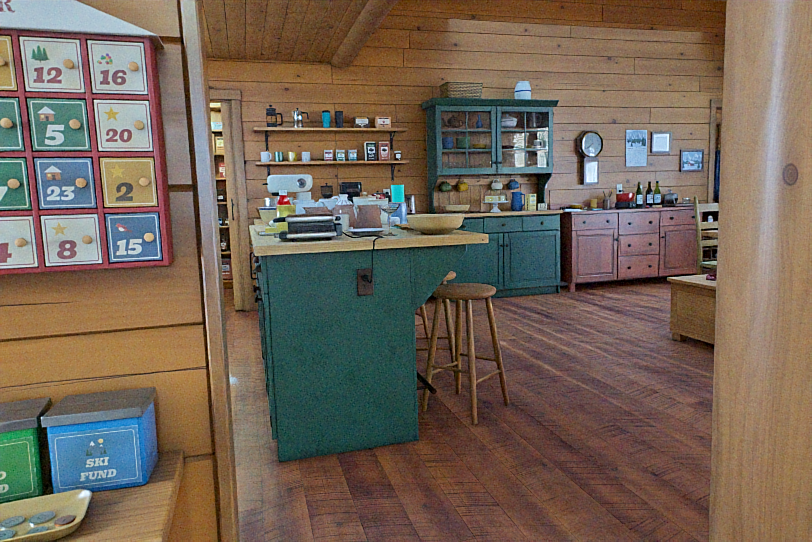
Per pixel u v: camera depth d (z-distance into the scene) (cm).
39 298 73.4
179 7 74.6
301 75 570.8
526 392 319.6
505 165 641.3
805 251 103.8
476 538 186.2
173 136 75.8
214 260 77.7
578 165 668.7
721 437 118.2
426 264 253.9
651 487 214.9
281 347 238.9
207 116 78.5
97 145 68.4
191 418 80.1
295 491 219.4
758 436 111.3
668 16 681.1
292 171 578.2
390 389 254.5
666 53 685.7
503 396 300.1
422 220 255.5
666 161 701.9
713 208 499.6
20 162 66.2
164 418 79.1
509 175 644.0
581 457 240.2
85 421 67.3
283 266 235.7
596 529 189.4
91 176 68.4
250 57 548.6
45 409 70.4
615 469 229.3
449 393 321.6
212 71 547.7
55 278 73.7
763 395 109.9
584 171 662.3
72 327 74.8
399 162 585.5
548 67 644.9
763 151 105.7
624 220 638.3
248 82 557.8
